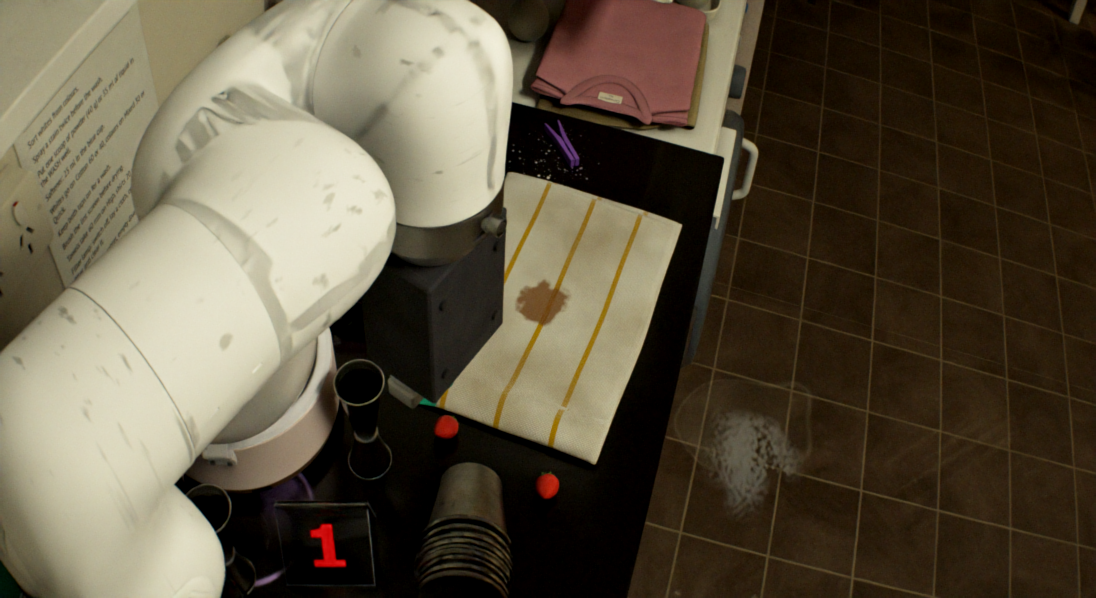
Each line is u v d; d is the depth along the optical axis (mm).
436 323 509
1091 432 2143
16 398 289
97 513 301
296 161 368
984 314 2365
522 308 1076
